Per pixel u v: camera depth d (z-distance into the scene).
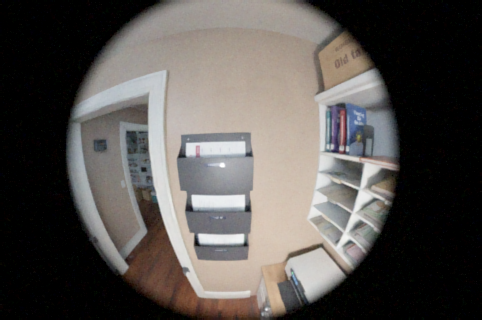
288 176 0.538
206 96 0.476
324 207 0.494
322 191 0.493
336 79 0.328
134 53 0.412
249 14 0.332
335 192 0.448
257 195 0.546
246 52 0.448
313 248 0.642
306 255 0.542
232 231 0.501
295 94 0.484
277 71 0.466
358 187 0.276
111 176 1.071
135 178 2.999
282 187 0.545
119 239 0.962
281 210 0.565
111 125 1.072
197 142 0.499
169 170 0.516
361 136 0.337
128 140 2.816
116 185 1.141
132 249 1.114
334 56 0.297
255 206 0.555
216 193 0.534
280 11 0.292
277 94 0.483
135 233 1.303
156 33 0.372
